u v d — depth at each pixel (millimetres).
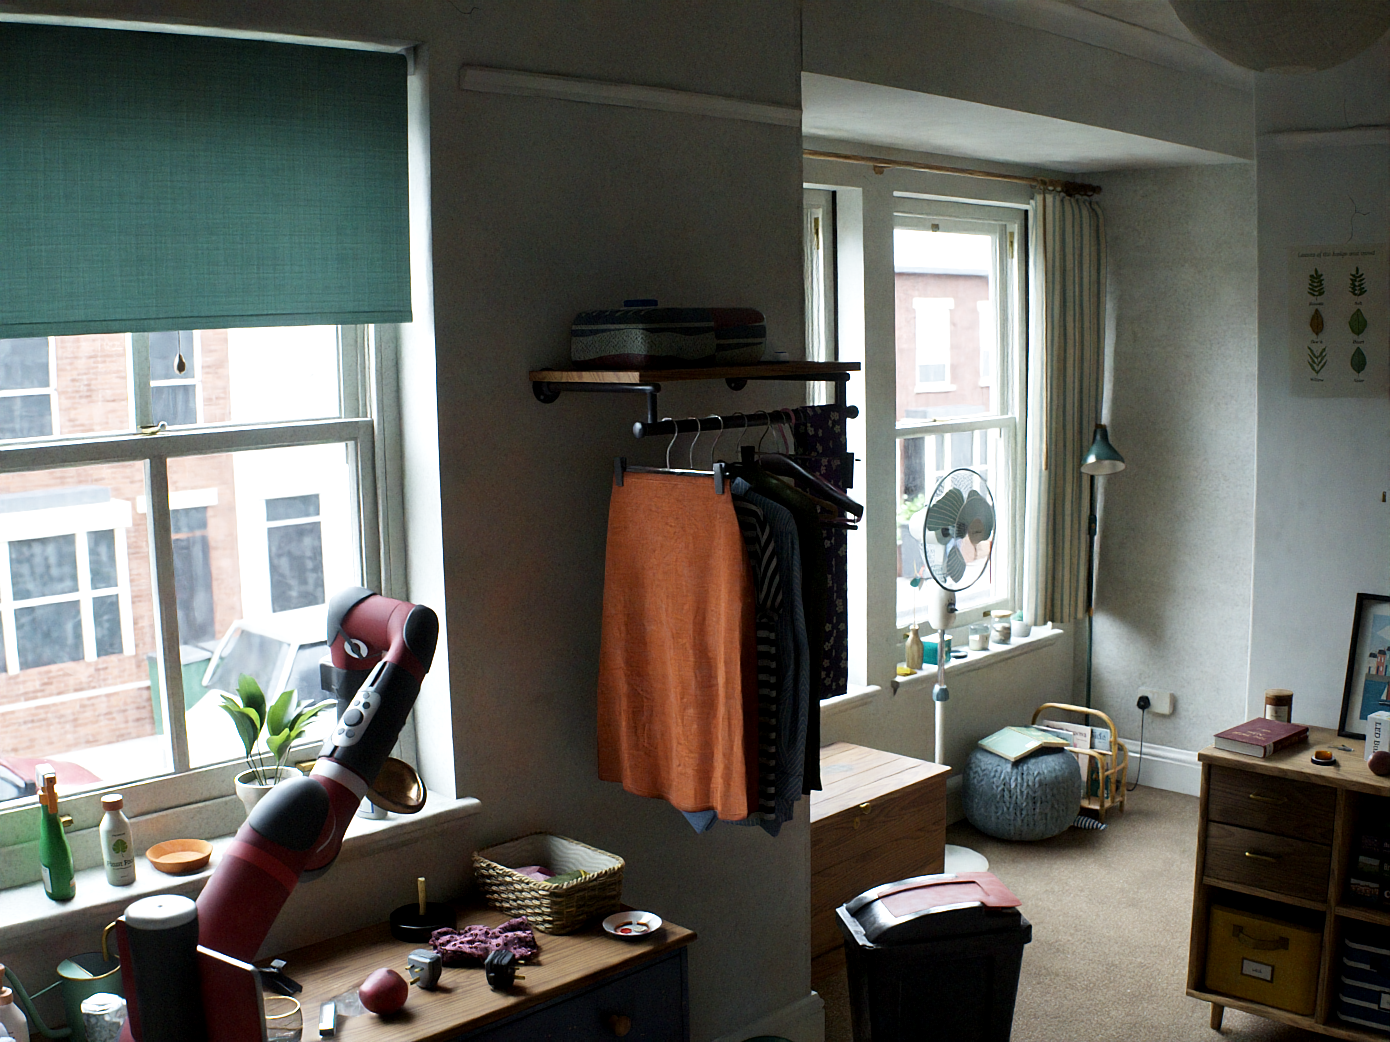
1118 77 4389
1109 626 5823
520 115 2797
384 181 2638
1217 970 3616
